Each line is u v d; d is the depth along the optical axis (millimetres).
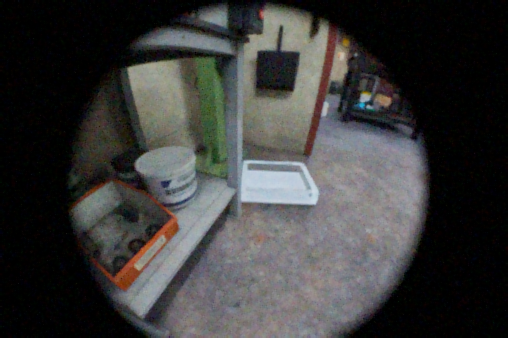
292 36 813
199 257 527
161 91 767
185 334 347
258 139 1268
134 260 292
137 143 661
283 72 901
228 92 397
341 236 611
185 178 449
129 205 481
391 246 565
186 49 227
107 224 415
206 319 382
